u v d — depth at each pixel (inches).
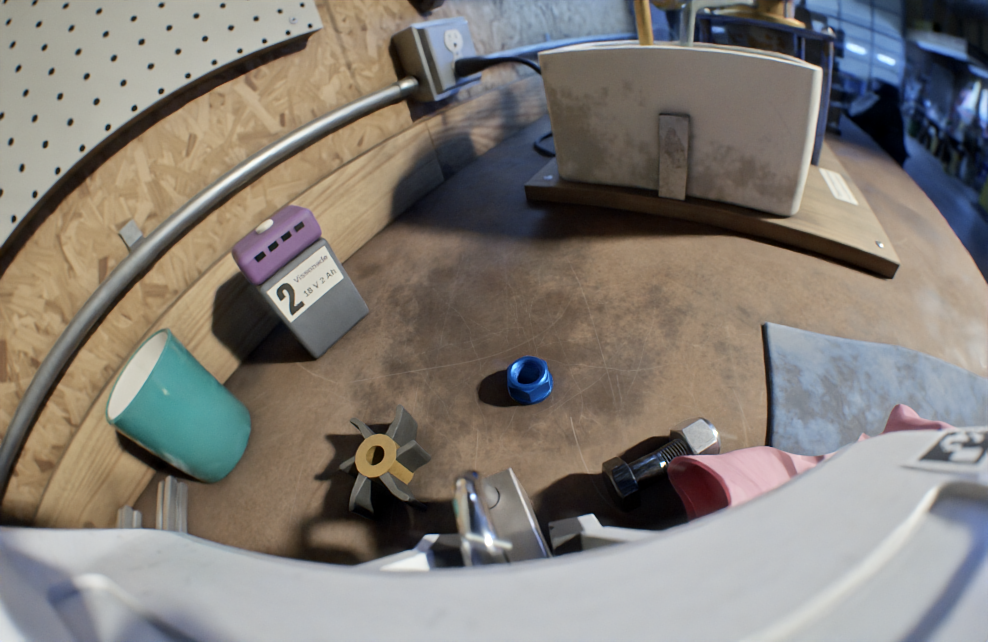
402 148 14.34
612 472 4.78
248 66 7.88
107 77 3.40
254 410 8.70
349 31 10.46
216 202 8.54
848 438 4.15
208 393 6.75
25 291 3.16
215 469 6.64
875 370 4.68
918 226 6.86
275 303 7.91
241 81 7.94
